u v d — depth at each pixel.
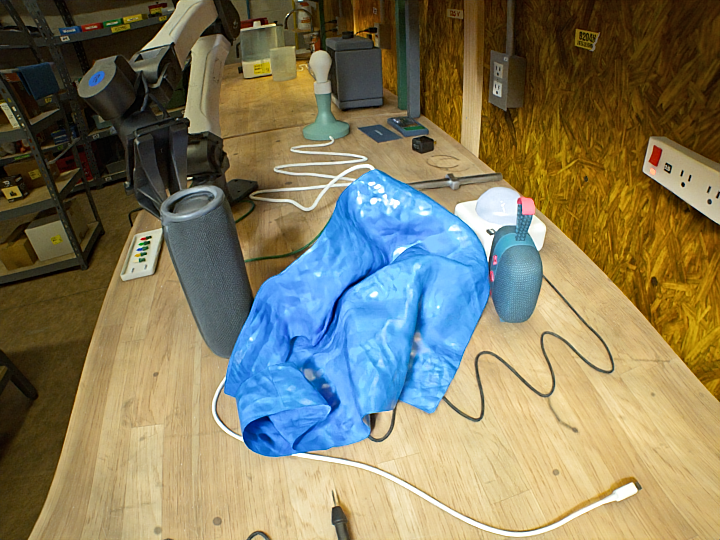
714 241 0.387
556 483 0.330
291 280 0.443
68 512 0.308
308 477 0.355
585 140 0.596
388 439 0.386
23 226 2.237
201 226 0.366
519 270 0.434
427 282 0.446
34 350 1.682
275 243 0.660
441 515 0.320
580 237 0.671
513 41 0.677
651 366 0.423
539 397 0.411
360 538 0.307
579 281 0.556
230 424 0.401
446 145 0.972
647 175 0.479
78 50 2.782
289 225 0.702
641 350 0.445
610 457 0.341
